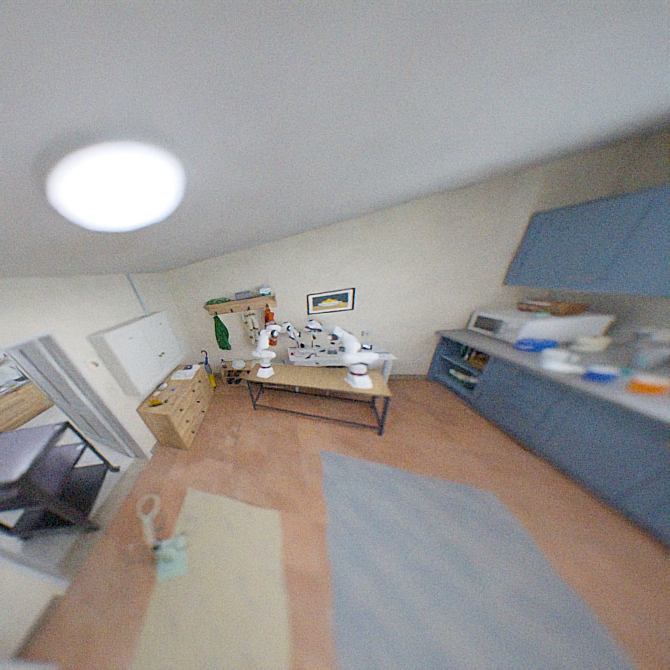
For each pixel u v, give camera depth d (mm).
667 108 780
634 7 308
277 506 1428
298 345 2508
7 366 3666
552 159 1213
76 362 1474
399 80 348
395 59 306
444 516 1192
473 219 1549
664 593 829
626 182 1228
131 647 984
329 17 233
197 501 1578
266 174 585
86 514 1518
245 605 1032
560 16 296
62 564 1372
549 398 1238
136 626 1044
